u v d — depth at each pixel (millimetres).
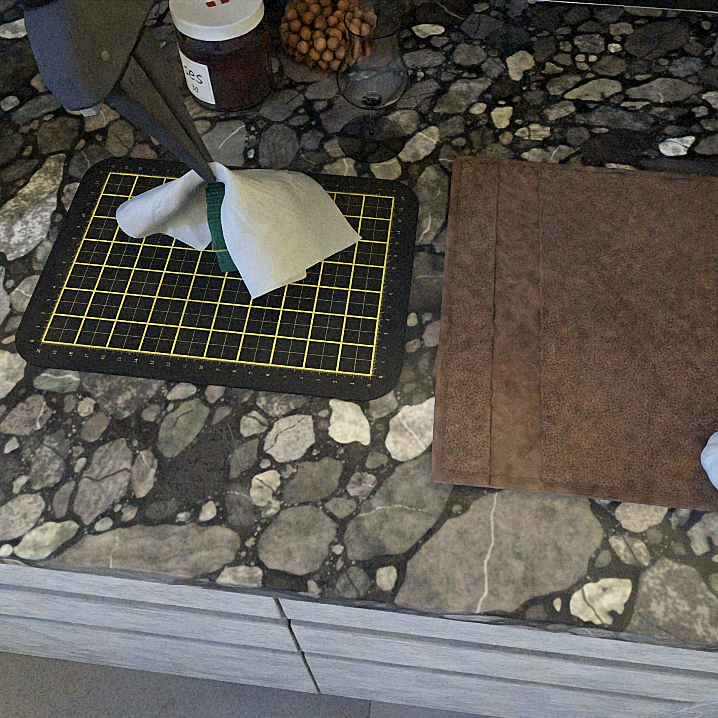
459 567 473
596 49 736
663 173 643
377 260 598
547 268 590
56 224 622
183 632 766
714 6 761
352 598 464
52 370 549
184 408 532
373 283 586
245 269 530
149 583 569
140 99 447
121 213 563
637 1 767
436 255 603
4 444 519
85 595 678
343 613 583
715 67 721
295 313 571
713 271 588
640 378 538
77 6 394
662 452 508
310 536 484
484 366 544
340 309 573
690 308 570
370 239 609
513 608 459
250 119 687
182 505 495
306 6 717
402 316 569
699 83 709
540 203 626
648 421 520
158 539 483
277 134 676
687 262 593
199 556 477
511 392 533
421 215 625
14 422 527
